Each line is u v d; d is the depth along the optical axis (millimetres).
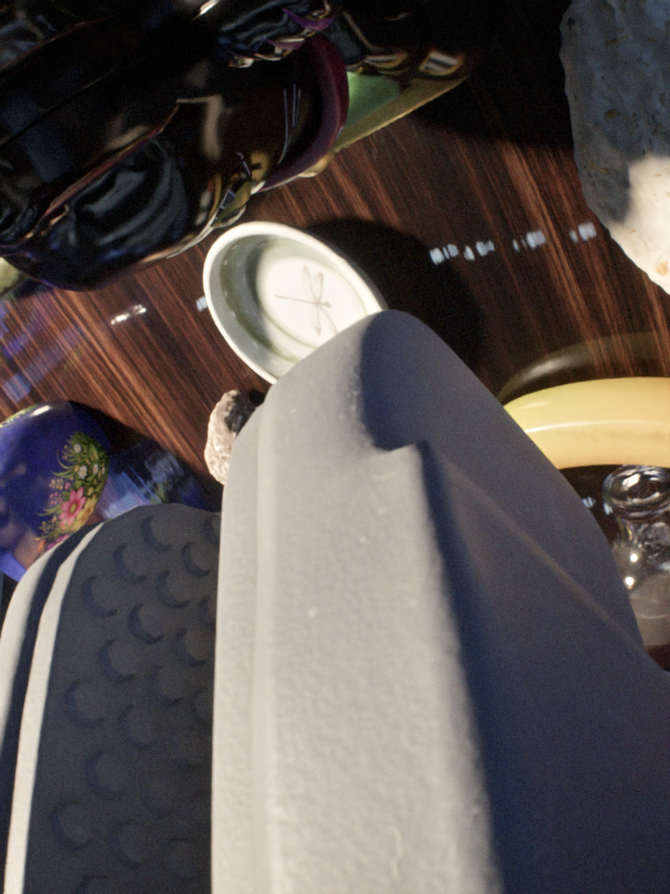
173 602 55
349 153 282
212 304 350
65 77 104
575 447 287
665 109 119
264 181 160
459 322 315
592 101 136
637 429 265
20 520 487
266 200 320
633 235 153
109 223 135
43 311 482
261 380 413
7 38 114
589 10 128
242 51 106
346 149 281
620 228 156
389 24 156
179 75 120
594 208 163
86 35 107
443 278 303
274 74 139
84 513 531
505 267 283
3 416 650
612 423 271
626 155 134
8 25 113
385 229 300
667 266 148
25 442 503
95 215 134
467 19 168
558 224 258
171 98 119
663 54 114
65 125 105
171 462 534
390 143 269
